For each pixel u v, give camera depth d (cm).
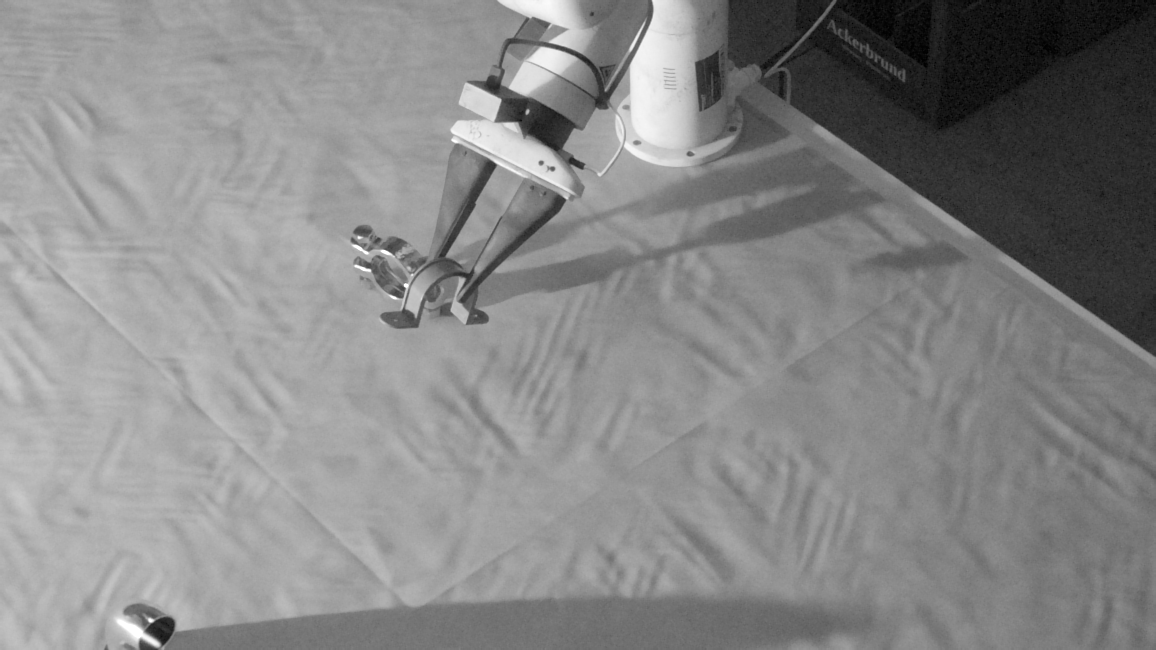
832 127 382.1
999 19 373.5
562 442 237.2
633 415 239.2
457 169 237.6
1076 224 366.2
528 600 224.7
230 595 226.1
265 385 243.3
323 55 276.3
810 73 390.6
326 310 249.9
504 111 227.2
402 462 236.1
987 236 365.1
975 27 370.8
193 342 247.5
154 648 215.7
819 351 244.0
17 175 264.7
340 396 242.0
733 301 249.0
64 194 262.5
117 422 240.7
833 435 236.7
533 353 245.1
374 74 273.9
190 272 254.1
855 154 263.3
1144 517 228.9
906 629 221.2
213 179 263.4
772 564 226.5
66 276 254.3
